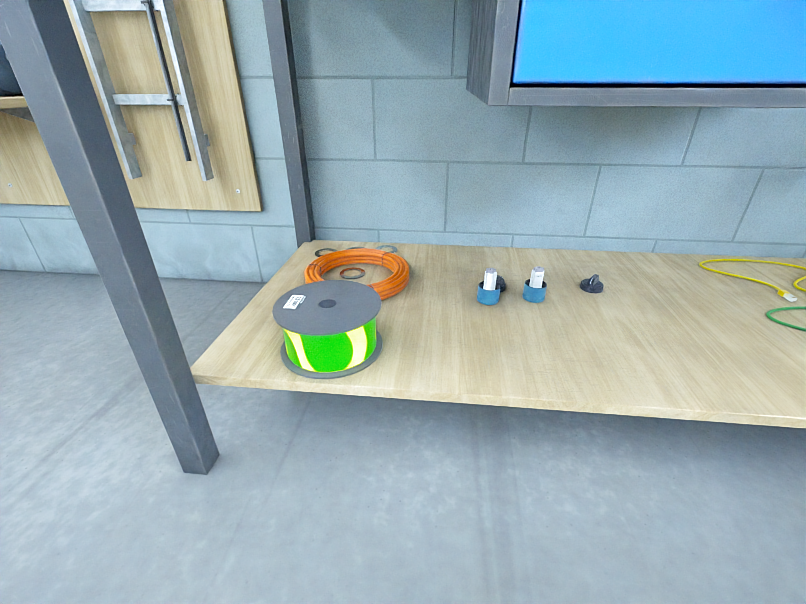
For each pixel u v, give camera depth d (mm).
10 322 1109
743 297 862
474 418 795
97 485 664
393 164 1090
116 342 1024
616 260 1038
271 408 819
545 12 320
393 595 522
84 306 1186
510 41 335
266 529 599
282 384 627
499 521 610
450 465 698
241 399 842
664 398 590
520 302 843
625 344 710
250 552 570
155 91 1044
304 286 716
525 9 321
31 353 983
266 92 1033
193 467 674
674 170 1024
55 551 571
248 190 1151
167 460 707
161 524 606
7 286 1301
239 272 1313
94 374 913
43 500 640
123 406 824
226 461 706
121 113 1061
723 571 548
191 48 985
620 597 520
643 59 329
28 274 1381
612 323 770
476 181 1090
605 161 1031
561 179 1064
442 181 1099
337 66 987
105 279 498
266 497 645
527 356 679
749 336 732
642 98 345
